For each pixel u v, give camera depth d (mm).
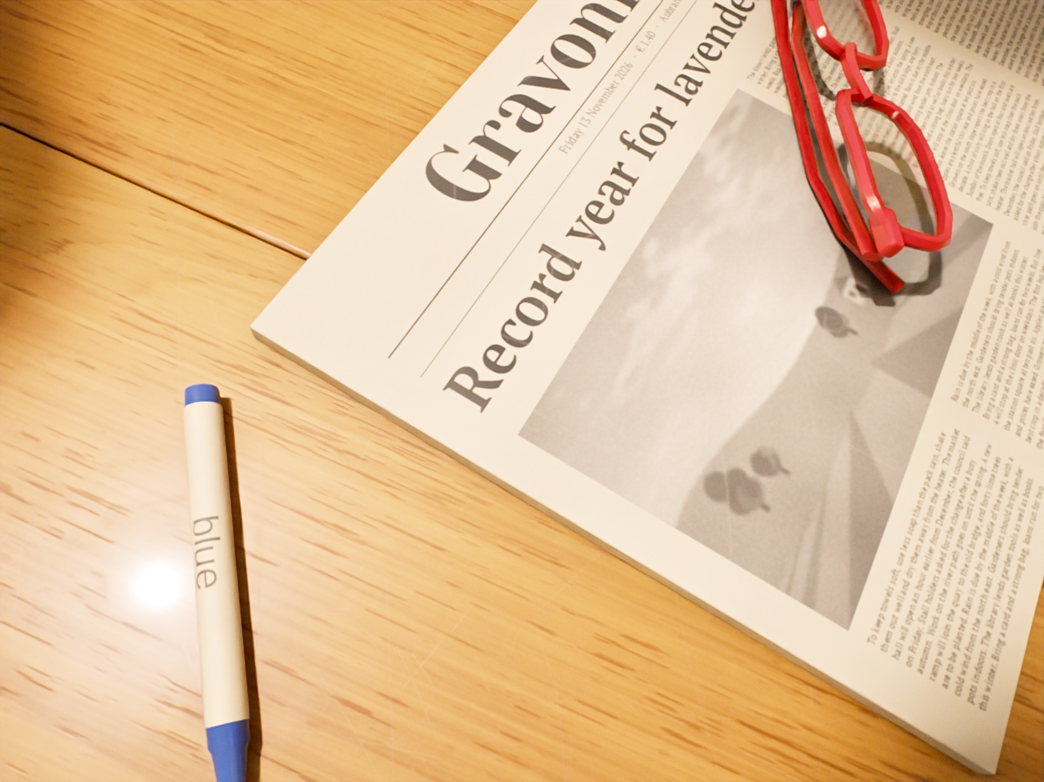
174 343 180
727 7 245
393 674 157
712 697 164
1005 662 170
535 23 230
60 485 163
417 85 222
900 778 163
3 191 190
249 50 219
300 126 210
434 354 181
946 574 177
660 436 181
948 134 236
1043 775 167
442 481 175
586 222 203
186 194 196
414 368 179
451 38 231
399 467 175
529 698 159
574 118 217
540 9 233
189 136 204
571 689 161
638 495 174
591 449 177
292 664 156
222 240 193
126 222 191
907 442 189
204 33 219
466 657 161
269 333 178
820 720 165
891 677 165
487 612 165
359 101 216
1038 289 215
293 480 171
